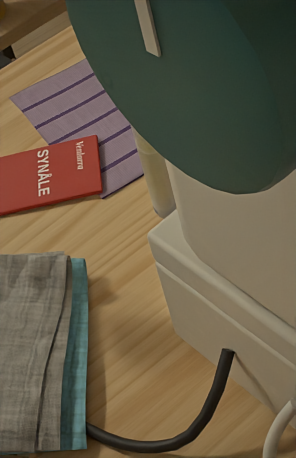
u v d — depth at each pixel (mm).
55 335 414
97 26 188
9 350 408
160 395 395
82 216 482
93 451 382
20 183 505
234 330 340
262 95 155
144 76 186
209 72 164
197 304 355
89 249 465
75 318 426
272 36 149
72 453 384
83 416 387
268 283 285
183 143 193
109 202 485
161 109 191
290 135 161
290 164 170
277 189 239
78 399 392
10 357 405
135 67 187
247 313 318
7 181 508
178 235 346
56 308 426
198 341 387
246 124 166
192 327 380
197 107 177
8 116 557
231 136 173
